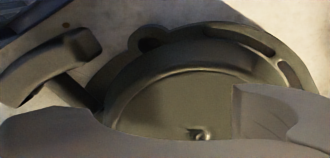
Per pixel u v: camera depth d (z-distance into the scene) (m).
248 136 0.160
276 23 0.241
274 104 0.144
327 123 0.118
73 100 0.205
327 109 0.130
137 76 0.196
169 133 0.198
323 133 0.112
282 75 0.233
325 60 0.249
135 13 0.228
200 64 0.195
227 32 0.238
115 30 0.228
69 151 0.099
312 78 0.236
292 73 0.247
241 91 0.161
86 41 0.193
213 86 0.197
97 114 0.208
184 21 0.233
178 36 0.221
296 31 0.243
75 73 0.229
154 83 0.193
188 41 0.220
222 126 0.201
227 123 0.201
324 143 0.106
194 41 0.219
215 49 0.211
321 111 0.128
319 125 0.117
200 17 0.234
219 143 0.104
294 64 0.233
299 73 0.235
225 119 0.201
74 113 0.133
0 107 0.227
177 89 0.195
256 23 0.239
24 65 0.195
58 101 0.231
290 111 0.131
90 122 0.119
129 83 0.195
